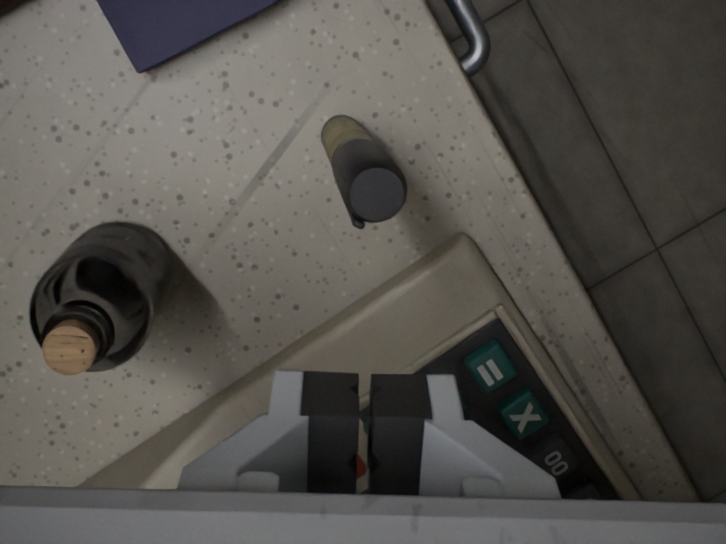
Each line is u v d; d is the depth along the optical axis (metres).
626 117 1.322
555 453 0.382
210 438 0.365
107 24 0.356
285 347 0.394
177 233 0.378
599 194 1.346
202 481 0.134
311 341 0.373
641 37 1.297
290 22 0.362
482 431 0.151
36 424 0.392
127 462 0.379
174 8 0.342
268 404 0.372
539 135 1.317
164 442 0.373
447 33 1.271
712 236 1.378
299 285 0.388
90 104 0.363
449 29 1.270
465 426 0.152
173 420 0.397
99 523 0.113
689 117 1.331
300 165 0.376
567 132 1.320
